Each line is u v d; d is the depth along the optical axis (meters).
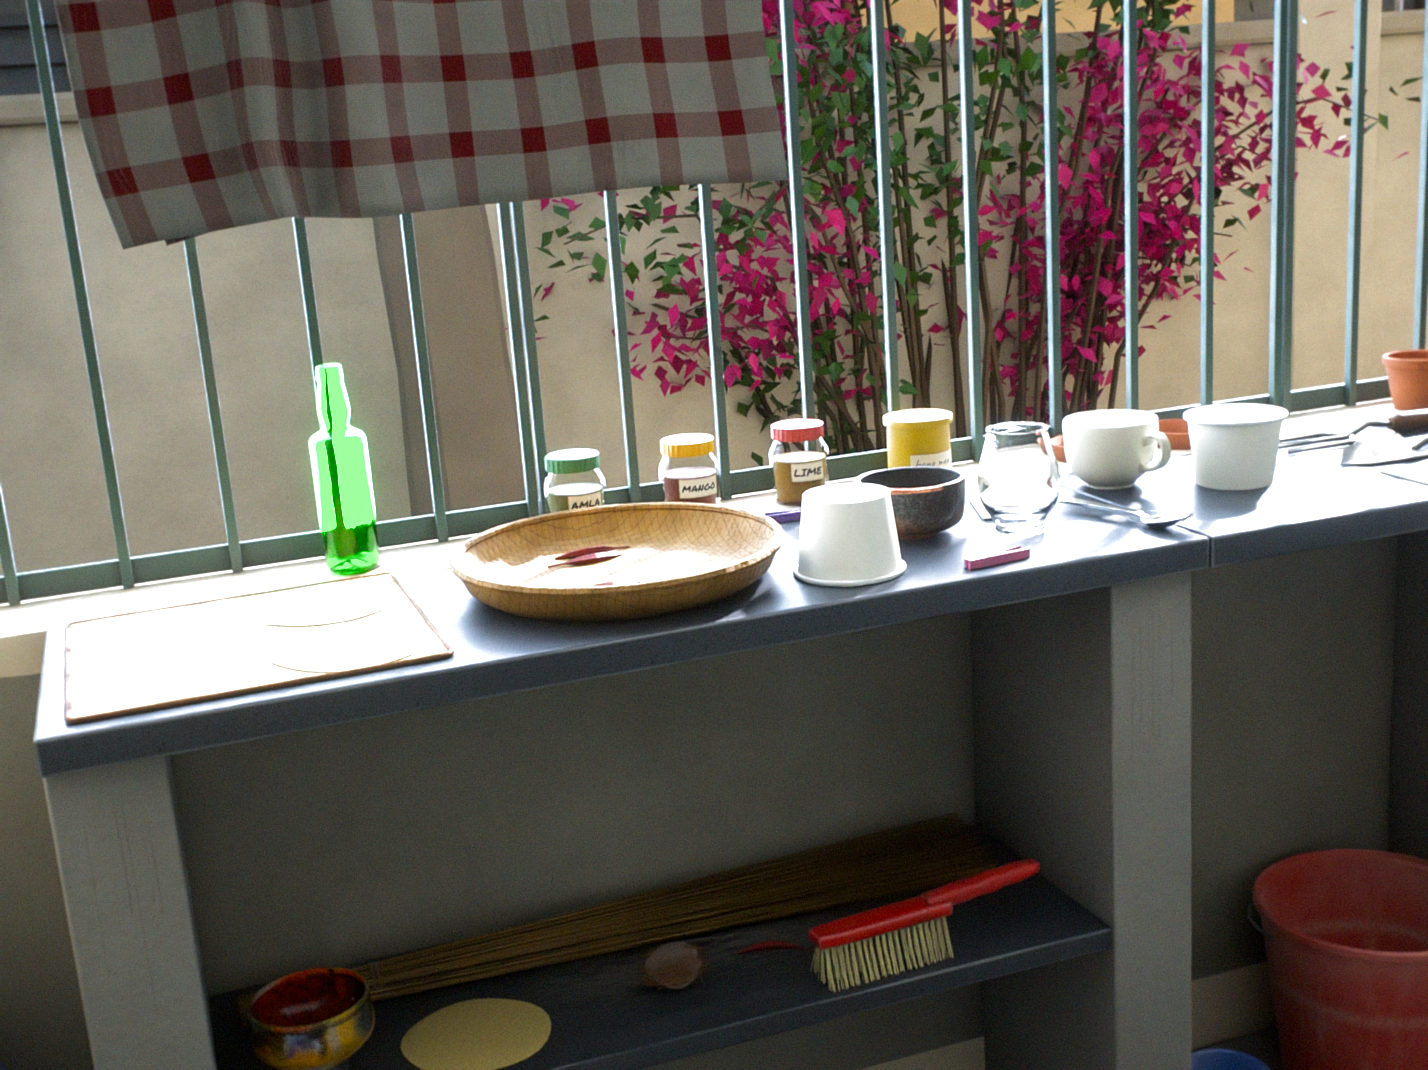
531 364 1.933
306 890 1.856
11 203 4.310
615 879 1.981
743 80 1.151
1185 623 1.788
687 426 5.061
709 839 2.013
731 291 4.719
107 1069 1.494
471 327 4.052
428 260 3.994
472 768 1.891
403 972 1.806
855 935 1.761
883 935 1.783
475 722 1.881
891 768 2.078
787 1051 2.114
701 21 1.143
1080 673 1.833
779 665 1.995
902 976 1.778
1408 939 2.278
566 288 4.846
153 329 4.490
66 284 4.394
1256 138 5.005
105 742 1.403
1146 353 5.553
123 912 1.469
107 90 1.019
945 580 1.651
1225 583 2.190
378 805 1.863
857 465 2.114
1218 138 5.471
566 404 4.919
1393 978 2.044
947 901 1.806
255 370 4.601
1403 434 2.150
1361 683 2.303
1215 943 2.313
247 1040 1.746
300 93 1.064
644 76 1.131
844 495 1.712
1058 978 1.987
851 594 1.627
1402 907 2.280
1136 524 1.808
